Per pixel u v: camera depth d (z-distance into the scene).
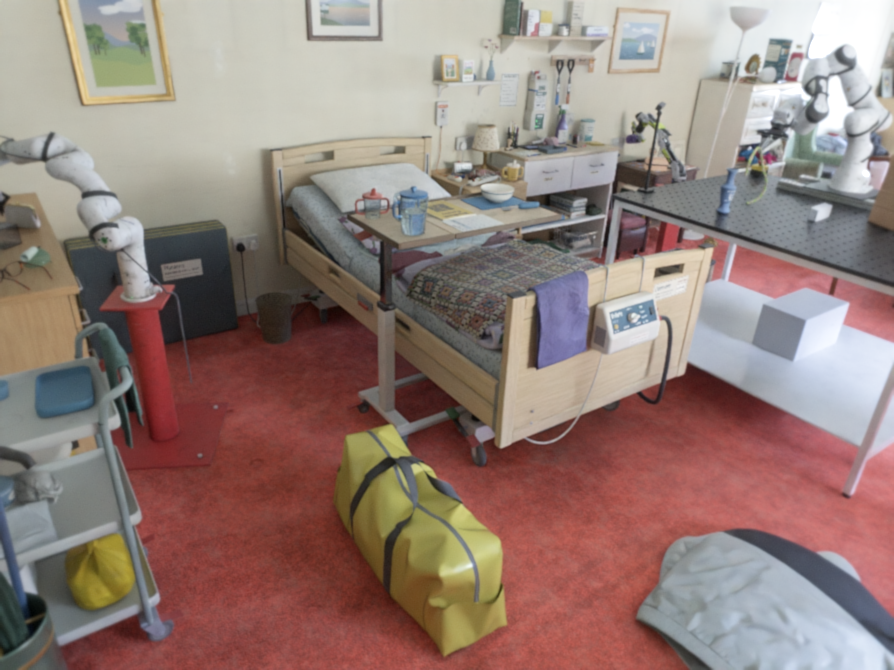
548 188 4.474
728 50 5.550
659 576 2.253
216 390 3.200
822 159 6.168
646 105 5.249
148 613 1.871
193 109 3.367
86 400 1.673
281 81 3.561
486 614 1.937
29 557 1.629
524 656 1.958
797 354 3.189
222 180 3.589
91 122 3.137
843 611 2.052
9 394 1.734
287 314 3.597
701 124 5.563
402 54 3.896
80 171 2.336
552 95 4.664
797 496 2.655
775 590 2.098
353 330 3.831
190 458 2.709
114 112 3.174
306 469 2.691
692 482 2.708
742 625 1.987
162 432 2.786
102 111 3.145
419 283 2.730
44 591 1.927
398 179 3.731
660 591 2.119
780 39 5.350
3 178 3.029
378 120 3.975
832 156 6.101
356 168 3.751
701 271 2.640
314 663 1.913
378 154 3.943
